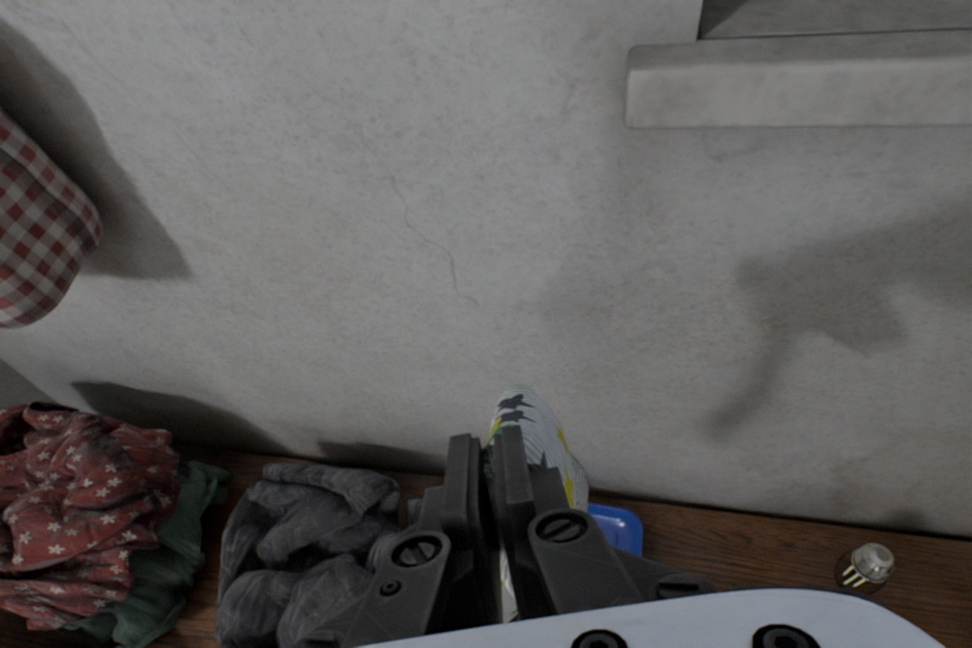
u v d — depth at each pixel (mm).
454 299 408
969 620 492
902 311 341
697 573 542
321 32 269
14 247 328
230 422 653
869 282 328
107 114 333
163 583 551
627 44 249
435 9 252
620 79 261
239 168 347
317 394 562
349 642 80
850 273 325
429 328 442
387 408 559
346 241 381
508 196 326
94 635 548
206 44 285
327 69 284
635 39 246
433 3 250
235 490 657
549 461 157
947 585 511
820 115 236
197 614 573
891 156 267
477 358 463
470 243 361
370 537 552
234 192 364
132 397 649
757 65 227
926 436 434
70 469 520
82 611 473
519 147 299
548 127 287
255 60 287
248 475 668
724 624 62
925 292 327
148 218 400
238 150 335
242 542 541
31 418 554
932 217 288
